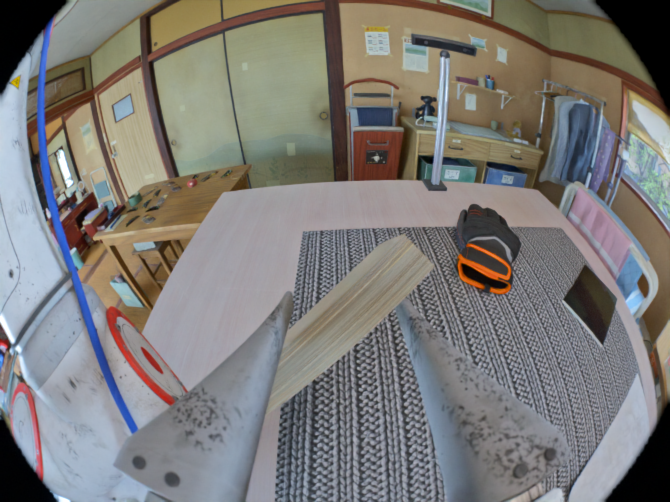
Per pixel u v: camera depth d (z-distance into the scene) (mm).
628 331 211
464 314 350
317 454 220
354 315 115
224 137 1966
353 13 1196
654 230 426
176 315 380
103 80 1221
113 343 110
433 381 72
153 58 1264
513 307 344
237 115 1803
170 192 1170
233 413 57
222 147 2031
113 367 102
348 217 569
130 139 1807
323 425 248
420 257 116
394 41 1344
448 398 61
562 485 85
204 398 59
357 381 291
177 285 436
